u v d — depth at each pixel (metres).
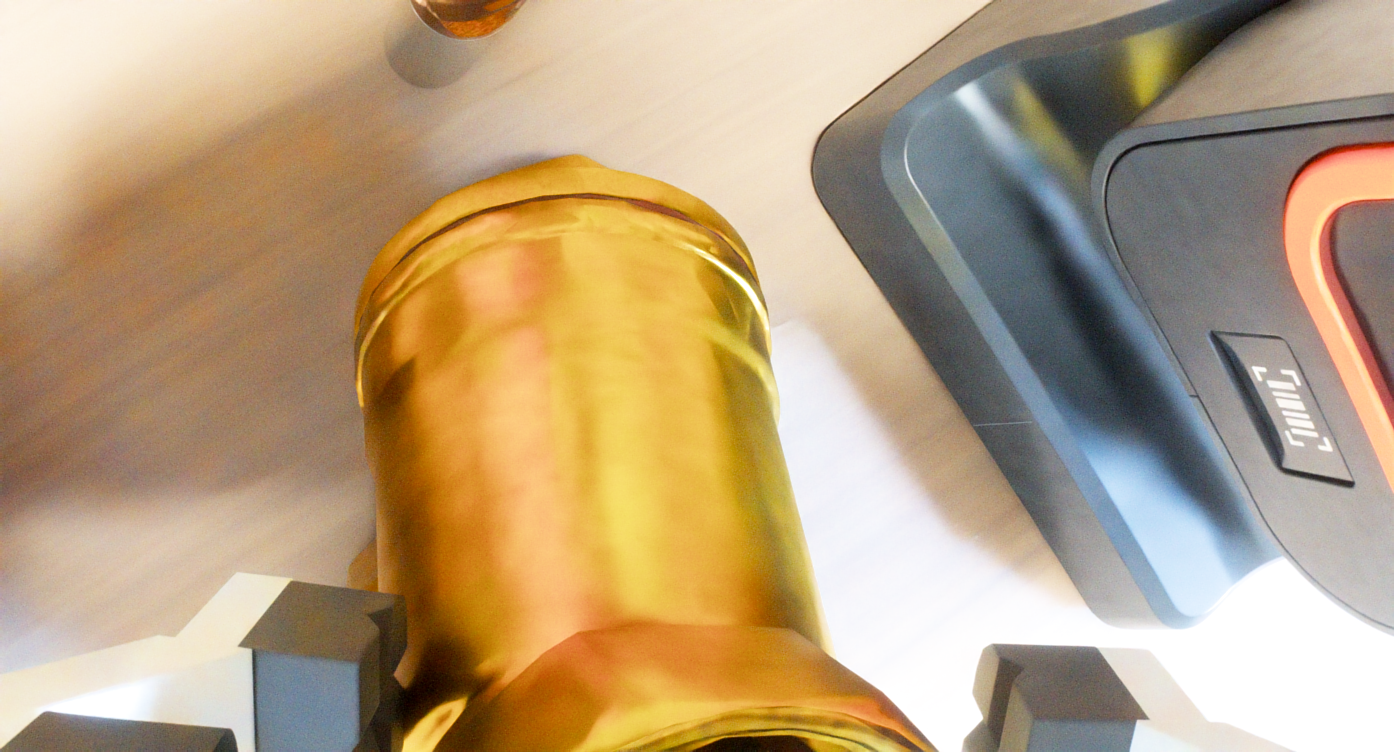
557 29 0.172
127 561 0.158
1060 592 0.204
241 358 0.162
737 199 0.182
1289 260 0.121
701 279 0.133
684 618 0.103
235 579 0.100
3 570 0.153
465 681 0.102
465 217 0.132
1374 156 0.101
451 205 0.133
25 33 0.149
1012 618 0.201
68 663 0.079
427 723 0.105
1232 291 0.136
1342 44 0.112
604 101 0.175
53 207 0.152
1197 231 0.134
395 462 0.123
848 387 0.189
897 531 0.193
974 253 0.174
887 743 0.086
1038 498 0.193
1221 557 0.191
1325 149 0.108
